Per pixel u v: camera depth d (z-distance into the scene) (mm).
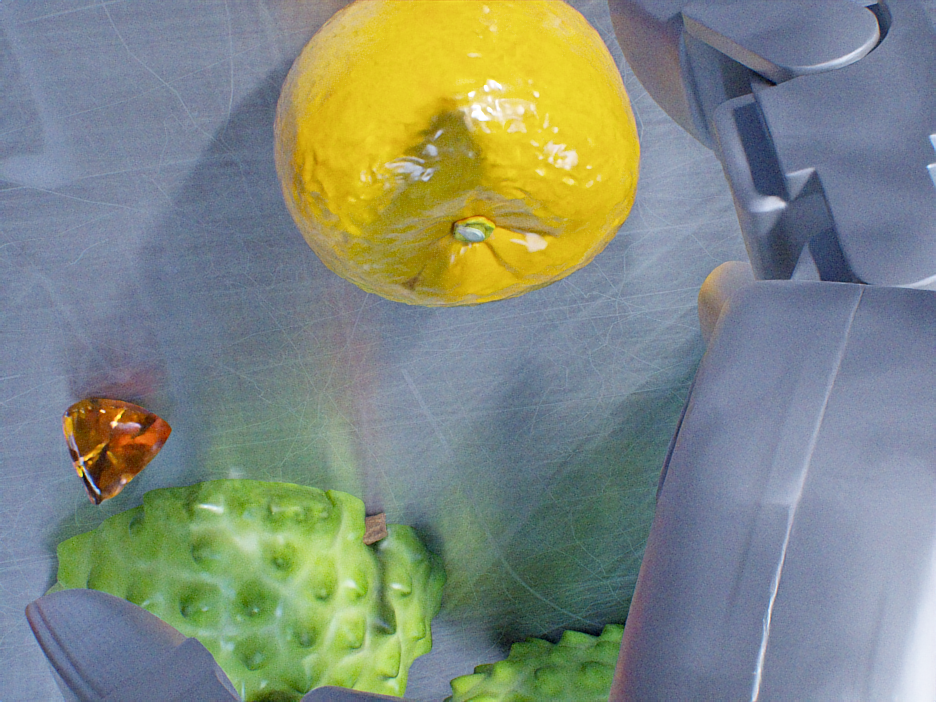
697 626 188
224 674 249
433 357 512
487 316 498
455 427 546
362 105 357
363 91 357
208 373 506
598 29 406
